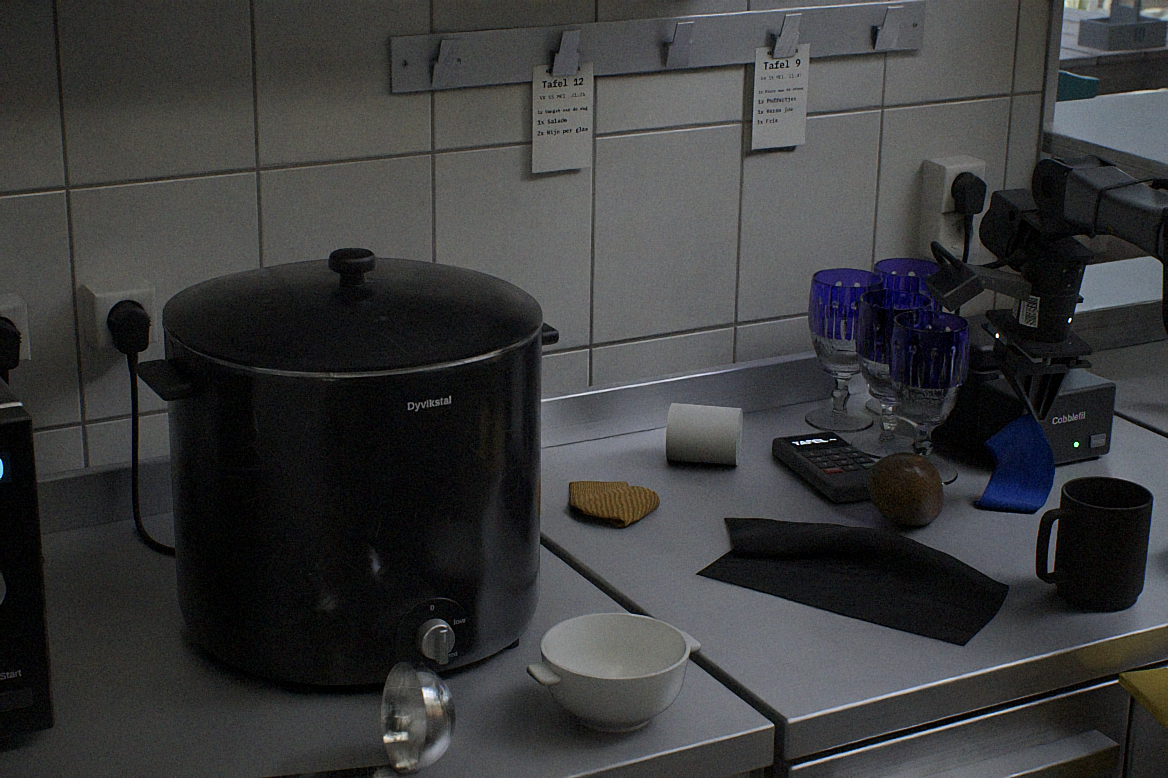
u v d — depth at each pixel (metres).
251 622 1.787
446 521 1.771
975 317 2.457
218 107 2.123
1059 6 2.655
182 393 1.755
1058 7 2.655
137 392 2.109
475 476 1.776
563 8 2.278
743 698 1.830
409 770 1.671
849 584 2.034
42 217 2.070
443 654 1.779
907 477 2.132
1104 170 2.048
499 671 1.851
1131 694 1.920
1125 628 1.954
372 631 1.775
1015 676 1.887
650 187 2.400
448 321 1.774
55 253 2.087
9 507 1.633
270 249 2.196
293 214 2.197
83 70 2.046
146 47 2.069
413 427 1.728
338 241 2.231
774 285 2.526
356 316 1.766
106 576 2.033
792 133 2.462
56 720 1.753
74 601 1.978
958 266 2.095
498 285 1.903
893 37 2.483
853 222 2.555
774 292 2.529
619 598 2.014
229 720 1.757
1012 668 1.882
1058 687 1.919
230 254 2.177
